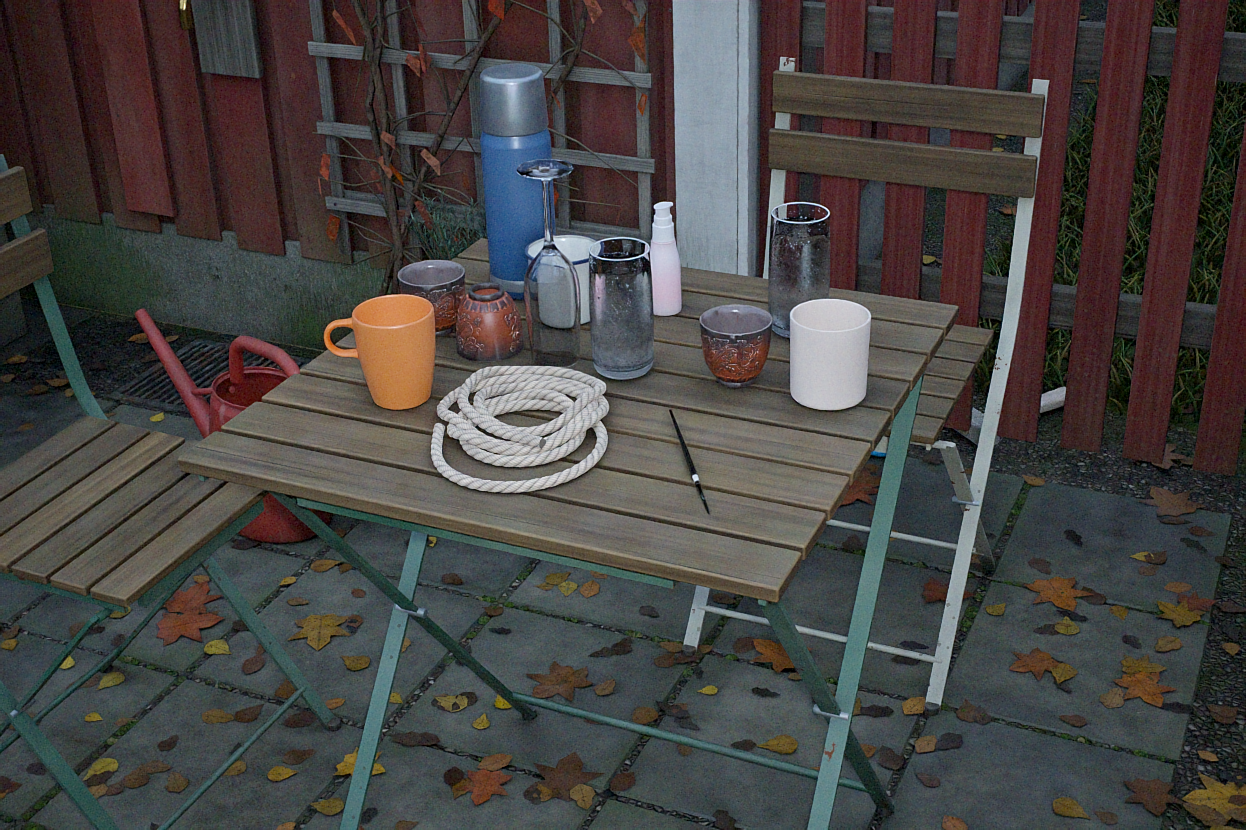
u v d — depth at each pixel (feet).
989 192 7.725
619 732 7.622
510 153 5.909
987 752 7.418
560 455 5.068
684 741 7.118
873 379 5.512
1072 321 9.233
